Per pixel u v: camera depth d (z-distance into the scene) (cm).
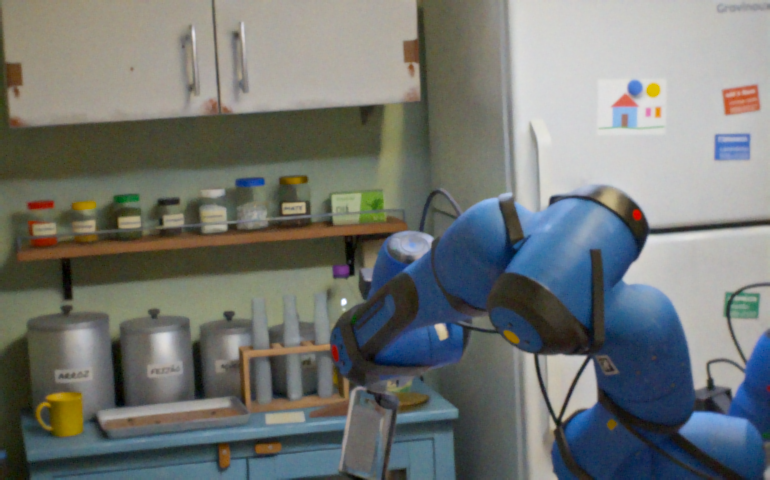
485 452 365.1
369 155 395.1
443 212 388.1
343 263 396.7
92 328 367.4
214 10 353.6
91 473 352.0
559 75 328.3
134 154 384.3
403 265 238.3
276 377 384.2
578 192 207.1
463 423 380.4
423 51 394.8
